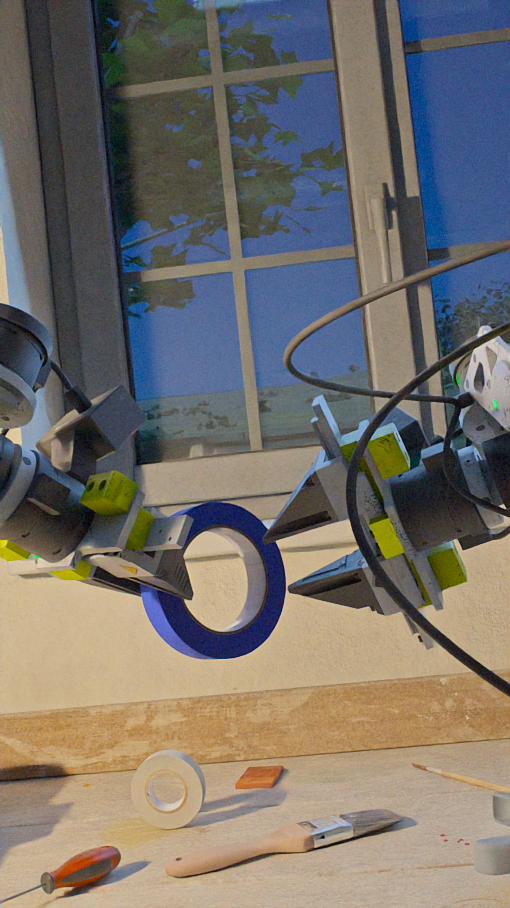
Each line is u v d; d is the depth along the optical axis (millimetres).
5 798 1157
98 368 1486
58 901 835
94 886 860
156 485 1472
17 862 939
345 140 1507
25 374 652
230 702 1213
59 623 1266
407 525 686
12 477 628
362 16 1477
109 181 1533
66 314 1516
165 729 1218
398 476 706
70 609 1266
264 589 760
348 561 735
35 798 1144
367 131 1469
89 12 1523
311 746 1203
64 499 636
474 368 668
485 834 887
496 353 623
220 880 846
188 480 1469
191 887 835
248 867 867
